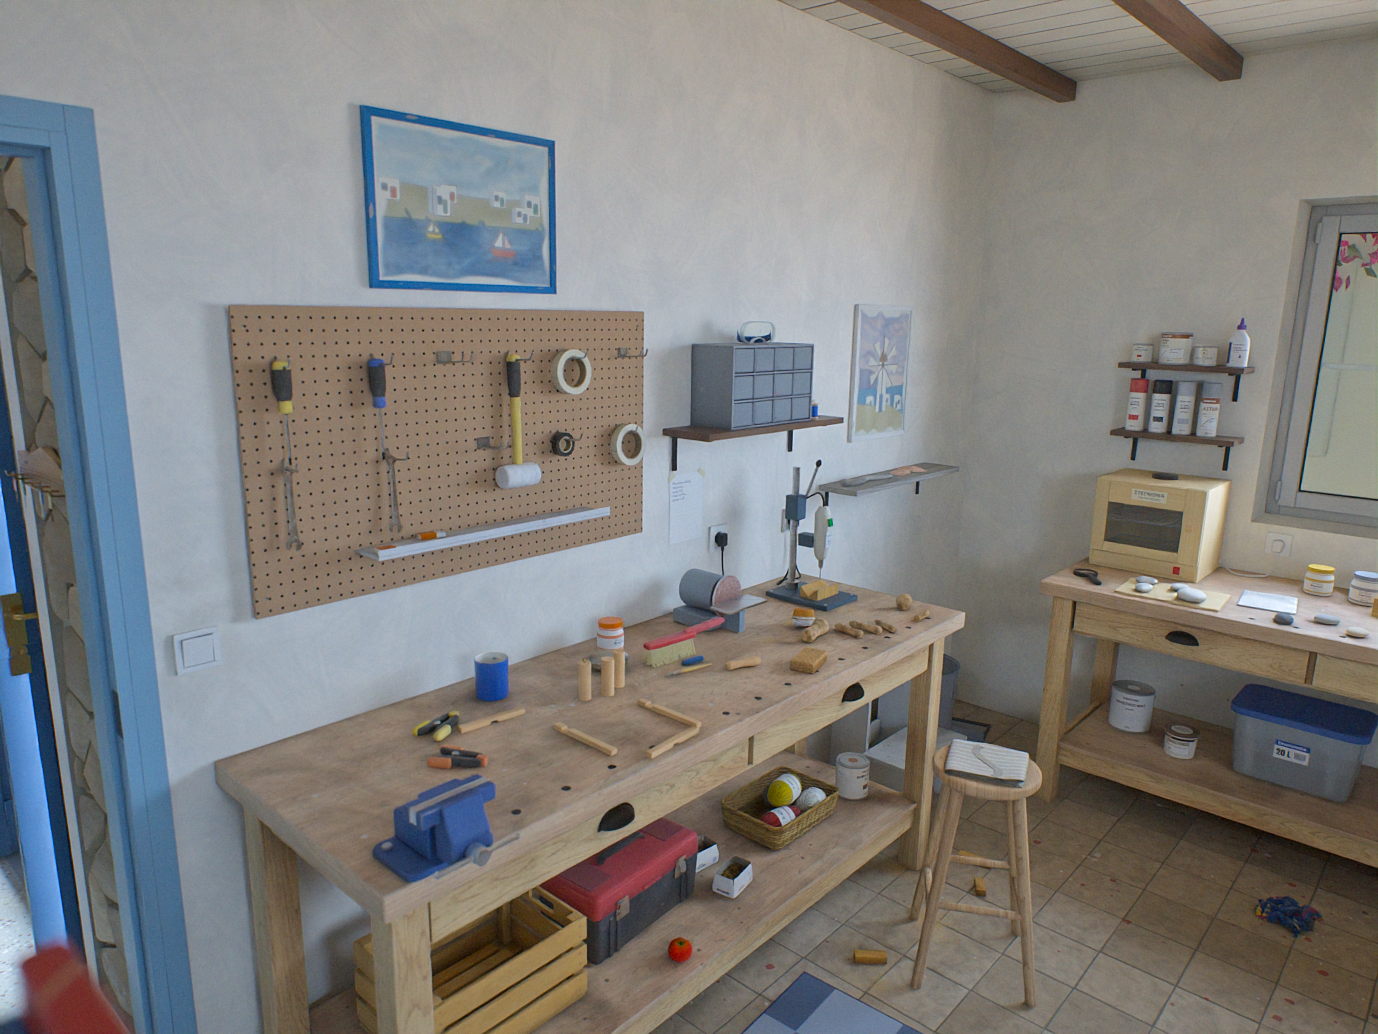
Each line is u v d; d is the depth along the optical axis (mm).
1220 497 3413
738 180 2779
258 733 1941
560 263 2334
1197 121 3416
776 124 2868
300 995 1992
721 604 2665
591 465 2487
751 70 2745
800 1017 2406
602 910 2206
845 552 3569
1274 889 2996
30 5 1473
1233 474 3509
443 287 2081
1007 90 3834
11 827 3027
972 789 2401
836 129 3101
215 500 1803
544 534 2403
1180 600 3108
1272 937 2763
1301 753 3092
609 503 2559
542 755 1926
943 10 2844
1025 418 4011
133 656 1726
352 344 1935
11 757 2336
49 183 1543
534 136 2216
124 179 1605
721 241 2766
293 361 1849
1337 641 2768
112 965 2301
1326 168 3181
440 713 2117
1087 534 3907
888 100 3301
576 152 2316
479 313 2152
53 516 2041
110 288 1605
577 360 2370
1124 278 3662
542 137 2234
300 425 1880
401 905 1483
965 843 3225
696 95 2594
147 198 1636
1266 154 3290
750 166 2809
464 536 2101
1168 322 3580
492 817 1689
